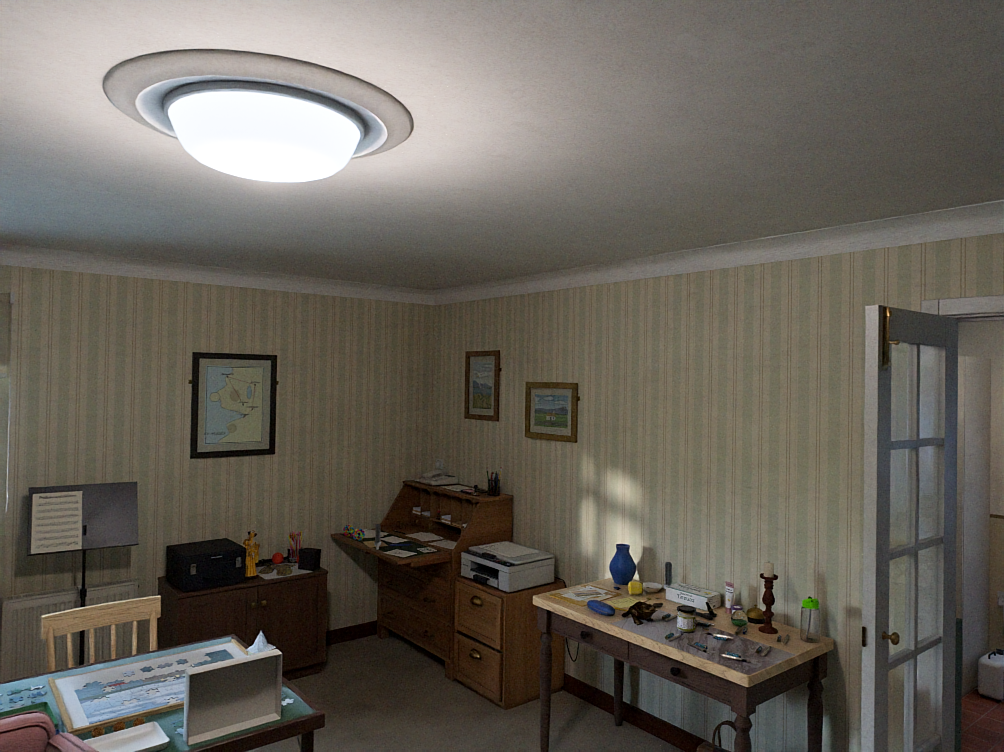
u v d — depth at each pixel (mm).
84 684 2392
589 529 3982
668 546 3557
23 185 2429
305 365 4626
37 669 3613
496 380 4629
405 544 4363
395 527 4886
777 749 3082
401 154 2021
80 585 3799
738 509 3255
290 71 1456
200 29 1310
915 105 1606
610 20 1251
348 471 4816
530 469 4381
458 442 4981
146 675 2472
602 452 3918
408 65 1445
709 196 2418
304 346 4621
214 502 4270
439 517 4830
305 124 1587
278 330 4514
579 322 4078
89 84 1568
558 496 4182
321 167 1734
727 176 2181
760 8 1203
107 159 2117
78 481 3829
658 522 3608
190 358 4184
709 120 1719
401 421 5073
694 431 3451
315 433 4669
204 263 4064
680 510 3505
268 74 1456
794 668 2766
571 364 4122
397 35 1320
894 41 1310
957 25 1248
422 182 2306
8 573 3636
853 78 1470
